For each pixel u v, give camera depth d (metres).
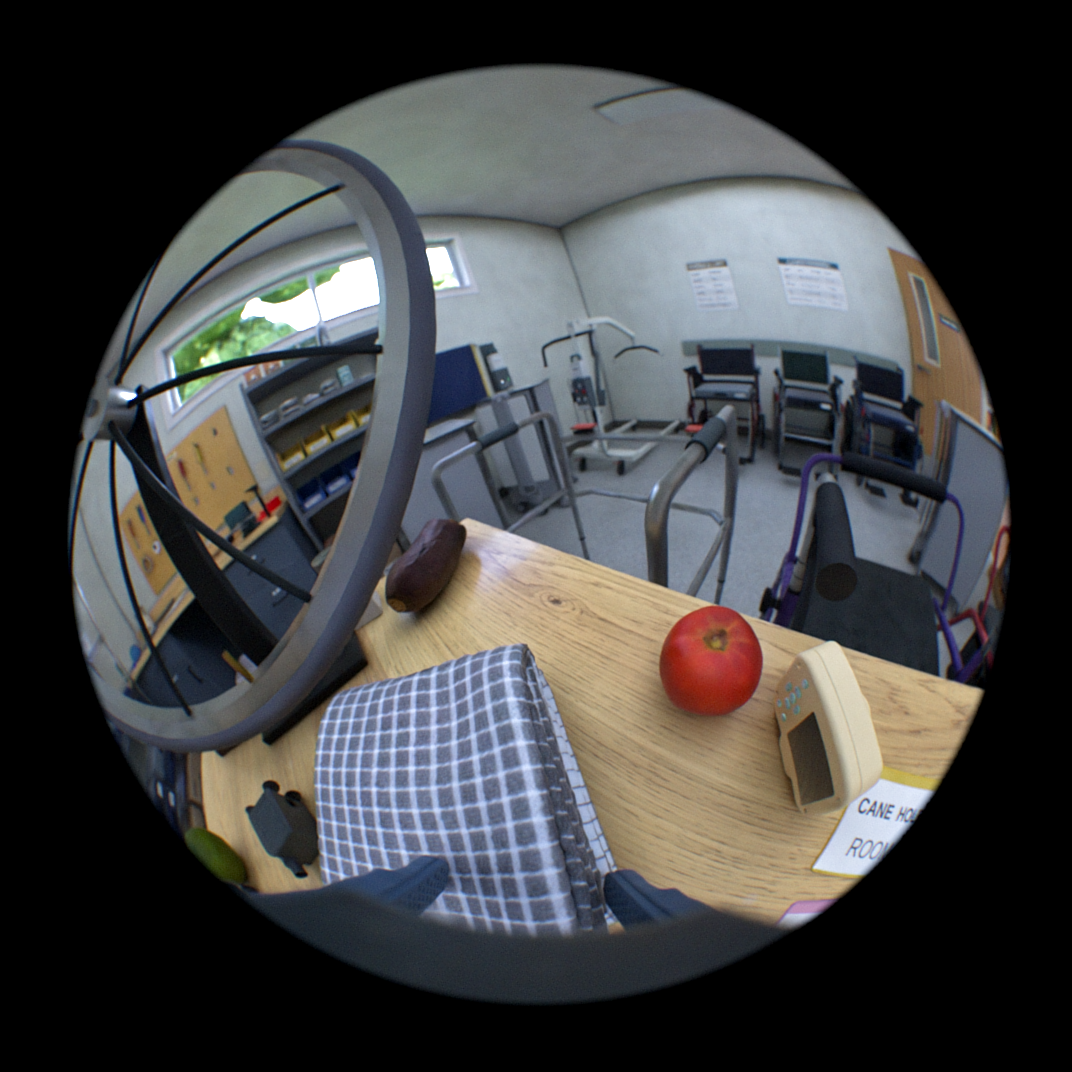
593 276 2.302
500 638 0.240
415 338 0.171
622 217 1.589
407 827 0.071
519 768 0.086
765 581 1.032
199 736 0.074
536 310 2.237
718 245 1.289
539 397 1.736
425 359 0.182
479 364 1.933
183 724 0.063
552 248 2.099
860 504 1.083
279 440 1.217
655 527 0.279
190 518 0.090
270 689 0.140
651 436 0.704
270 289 0.805
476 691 0.125
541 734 0.107
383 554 0.199
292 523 1.132
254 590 0.857
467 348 1.827
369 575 0.192
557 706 0.175
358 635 0.288
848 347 1.035
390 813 0.076
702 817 0.085
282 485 1.074
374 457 0.181
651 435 0.705
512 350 2.204
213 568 0.141
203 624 0.814
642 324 2.373
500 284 1.909
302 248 0.762
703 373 2.059
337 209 0.641
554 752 0.108
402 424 0.186
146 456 0.063
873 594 0.291
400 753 0.103
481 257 1.693
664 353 2.432
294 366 0.952
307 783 0.130
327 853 0.050
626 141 0.490
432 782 0.090
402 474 0.195
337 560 0.177
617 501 1.951
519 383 2.349
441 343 1.778
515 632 0.241
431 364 0.188
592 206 1.567
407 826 0.072
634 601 0.232
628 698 0.165
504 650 0.147
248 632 0.165
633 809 0.104
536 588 0.281
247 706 0.122
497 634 0.244
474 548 0.376
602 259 2.092
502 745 0.096
